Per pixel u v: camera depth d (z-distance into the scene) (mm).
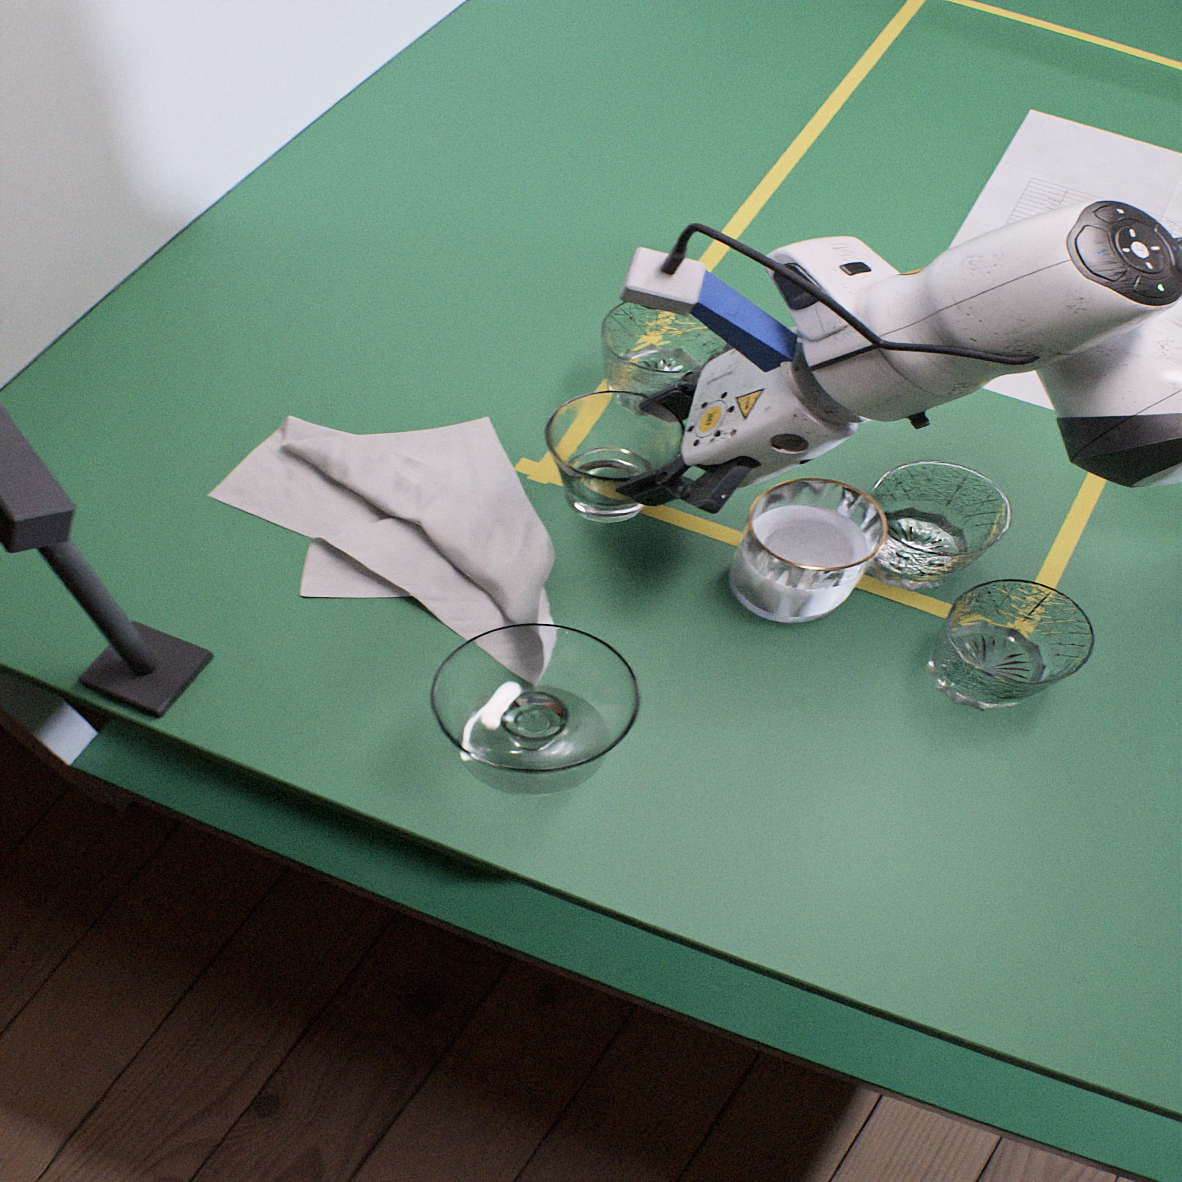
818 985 791
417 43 1250
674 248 699
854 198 1156
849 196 1157
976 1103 1185
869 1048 1210
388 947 1468
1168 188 1189
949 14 1320
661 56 1254
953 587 946
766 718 885
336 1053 1401
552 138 1180
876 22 1304
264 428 993
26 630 894
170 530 942
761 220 1135
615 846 834
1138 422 695
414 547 927
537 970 1462
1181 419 687
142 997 1422
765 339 743
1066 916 820
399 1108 1373
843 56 1269
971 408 1034
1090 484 1000
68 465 968
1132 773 875
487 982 1452
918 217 1147
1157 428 691
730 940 804
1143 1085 763
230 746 857
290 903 1489
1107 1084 763
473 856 826
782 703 892
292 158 1153
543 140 1178
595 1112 1380
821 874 829
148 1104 1359
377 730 868
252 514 952
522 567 914
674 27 1281
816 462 999
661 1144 1365
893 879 829
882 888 826
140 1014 1411
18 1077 1365
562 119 1195
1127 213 633
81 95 889
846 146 1193
